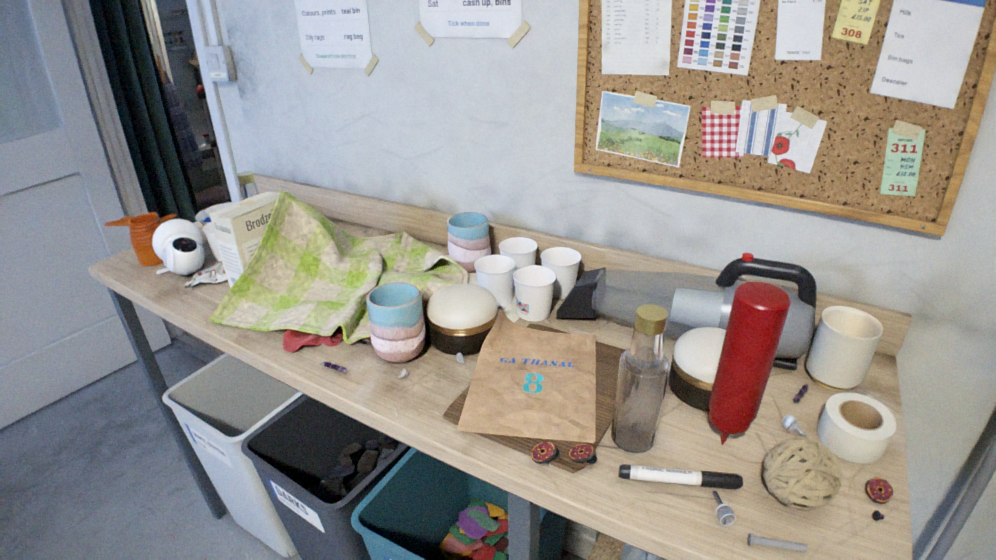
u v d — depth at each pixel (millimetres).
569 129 882
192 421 1161
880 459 568
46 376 1865
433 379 732
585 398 682
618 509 536
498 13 853
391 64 1011
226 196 3471
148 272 1038
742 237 808
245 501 1288
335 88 1113
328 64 1091
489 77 916
